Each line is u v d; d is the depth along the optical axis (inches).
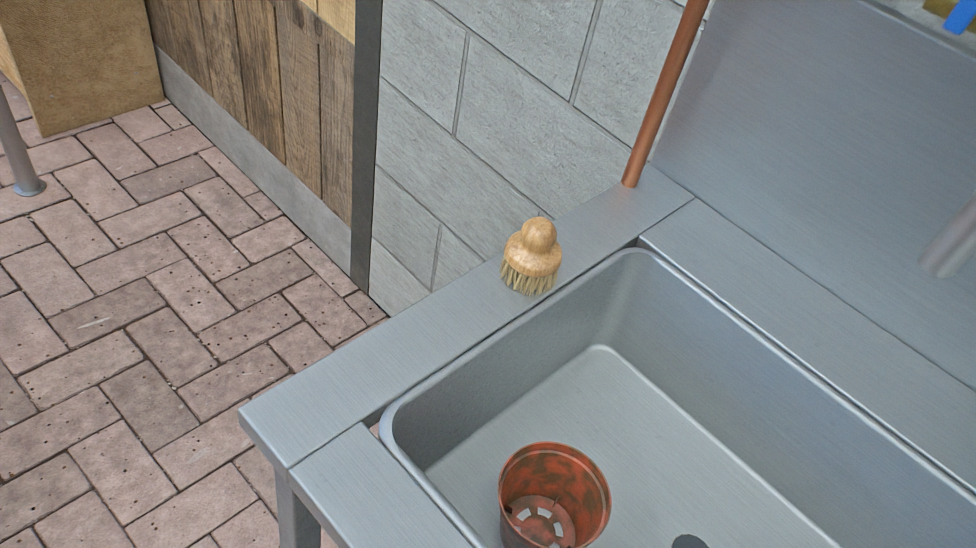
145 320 71.72
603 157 45.94
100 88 84.83
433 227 62.89
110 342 69.79
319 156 71.60
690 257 38.26
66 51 80.14
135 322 71.48
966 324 34.37
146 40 84.93
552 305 35.21
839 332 36.53
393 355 31.90
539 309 34.77
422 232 64.46
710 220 40.23
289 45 66.44
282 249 79.50
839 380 34.69
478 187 56.09
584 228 38.46
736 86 36.85
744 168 38.48
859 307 37.50
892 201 34.13
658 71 40.54
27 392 65.85
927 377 35.57
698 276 37.51
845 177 35.09
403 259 68.85
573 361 42.50
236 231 80.02
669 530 37.12
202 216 80.70
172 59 85.22
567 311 37.10
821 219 36.80
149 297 73.31
